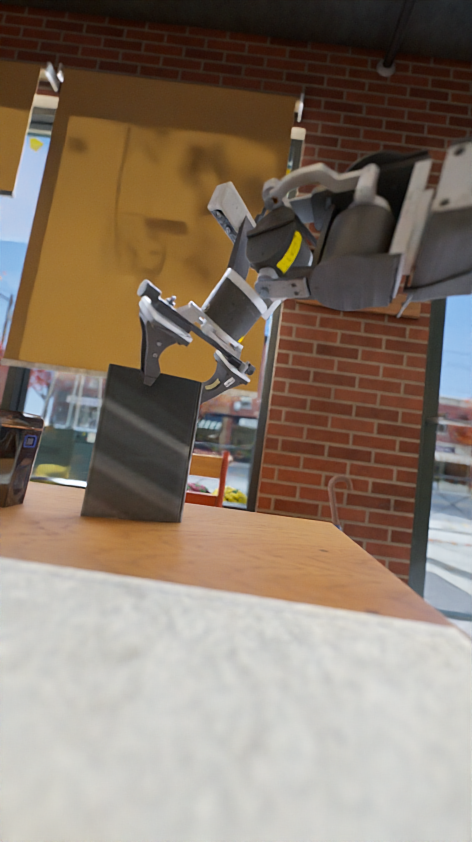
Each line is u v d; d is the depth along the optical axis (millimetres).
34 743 67
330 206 215
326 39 1198
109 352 1026
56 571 148
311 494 1047
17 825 53
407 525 1038
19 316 1036
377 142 1171
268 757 71
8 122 1103
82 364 1022
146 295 210
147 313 219
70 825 54
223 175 1087
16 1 1209
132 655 98
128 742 70
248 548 231
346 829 59
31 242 1061
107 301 1042
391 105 1186
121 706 79
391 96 1189
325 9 1119
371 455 1060
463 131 1176
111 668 91
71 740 68
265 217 236
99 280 1049
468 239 152
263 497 1045
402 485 1051
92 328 1033
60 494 331
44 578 140
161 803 59
